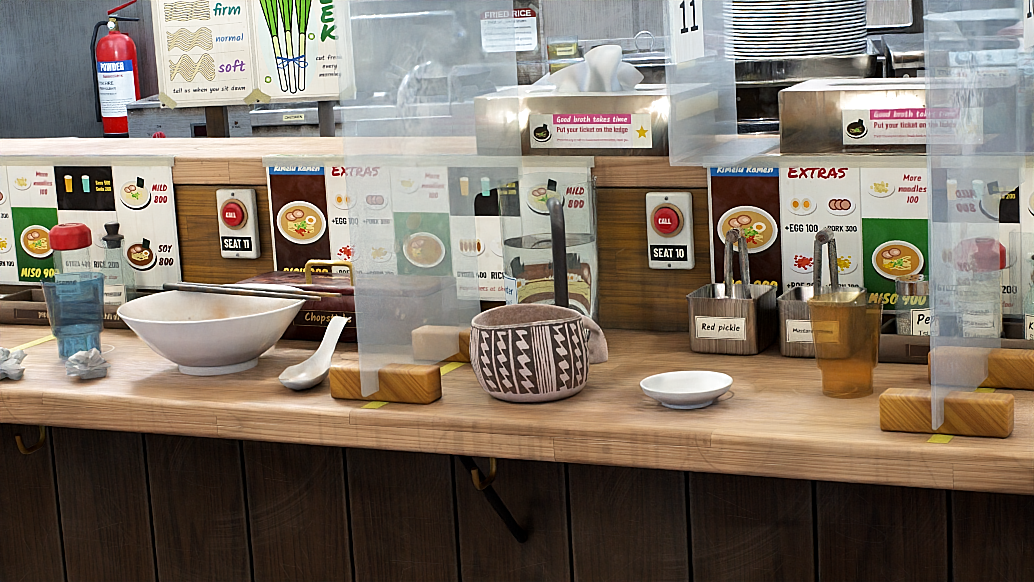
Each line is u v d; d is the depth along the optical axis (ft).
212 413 6.797
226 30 12.115
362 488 7.952
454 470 7.787
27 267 8.676
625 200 7.448
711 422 6.149
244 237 8.138
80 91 24.551
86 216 8.489
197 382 7.094
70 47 24.460
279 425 6.690
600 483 7.498
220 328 6.986
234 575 8.303
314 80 12.101
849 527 7.112
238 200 8.111
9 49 24.569
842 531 7.126
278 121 21.744
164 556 8.439
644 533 7.461
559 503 7.589
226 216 8.126
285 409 6.674
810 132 7.166
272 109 21.961
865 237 7.065
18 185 8.610
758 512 7.249
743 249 7.146
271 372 7.183
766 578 7.286
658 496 7.407
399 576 7.959
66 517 8.624
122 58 23.863
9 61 24.598
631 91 7.503
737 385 6.593
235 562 8.288
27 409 7.136
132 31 24.318
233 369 7.207
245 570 8.274
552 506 7.604
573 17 23.573
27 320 8.308
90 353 7.260
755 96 14.138
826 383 6.550
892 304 7.071
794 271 7.201
